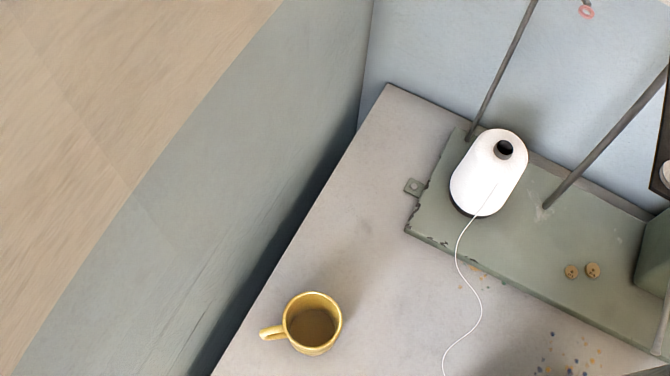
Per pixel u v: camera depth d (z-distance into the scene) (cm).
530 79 76.9
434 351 74.8
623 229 81.8
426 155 88.9
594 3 59.5
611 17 59.7
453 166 85.7
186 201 51.1
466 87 86.3
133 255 45.4
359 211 84.0
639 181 81.7
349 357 74.1
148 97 36.5
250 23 45.8
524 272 78.2
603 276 78.2
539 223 81.8
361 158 88.1
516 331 76.3
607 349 75.2
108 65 30.5
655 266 71.2
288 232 100.4
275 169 74.0
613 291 77.1
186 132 44.6
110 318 46.2
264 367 73.0
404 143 89.7
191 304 66.4
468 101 89.1
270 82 57.1
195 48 39.3
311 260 80.3
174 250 53.7
